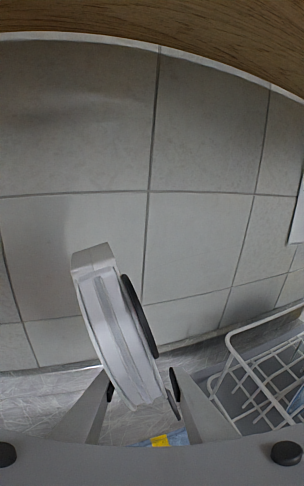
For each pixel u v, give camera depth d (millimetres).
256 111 229
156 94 189
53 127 170
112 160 201
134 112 188
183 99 198
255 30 107
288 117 248
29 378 256
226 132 228
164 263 271
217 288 327
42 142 172
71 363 289
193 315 333
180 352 341
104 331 93
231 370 325
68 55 147
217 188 254
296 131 262
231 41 131
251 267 337
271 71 171
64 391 290
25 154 171
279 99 232
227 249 300
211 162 237
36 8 89
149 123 197
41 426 235
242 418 265
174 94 193
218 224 276
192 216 257
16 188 179
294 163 283
